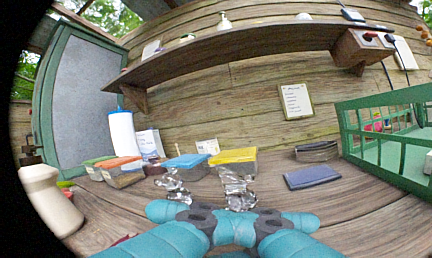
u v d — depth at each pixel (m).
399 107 0.460
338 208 0.112
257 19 0.543
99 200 0.124
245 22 0.549
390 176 0.116
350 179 0.171
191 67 0.489
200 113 0.564
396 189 0.095
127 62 0.633
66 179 0.174
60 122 0.211
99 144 0.393
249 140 0.542
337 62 0.452
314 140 0.521
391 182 0.112
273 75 0.530
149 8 0.564
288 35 0.356
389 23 0.444
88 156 0.313
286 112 0.497
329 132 0.507
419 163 0.110
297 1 0.509
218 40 0.338
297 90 0.492
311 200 0.148
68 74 0.236
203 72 0.568
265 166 0.342
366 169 0.177
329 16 0.500
